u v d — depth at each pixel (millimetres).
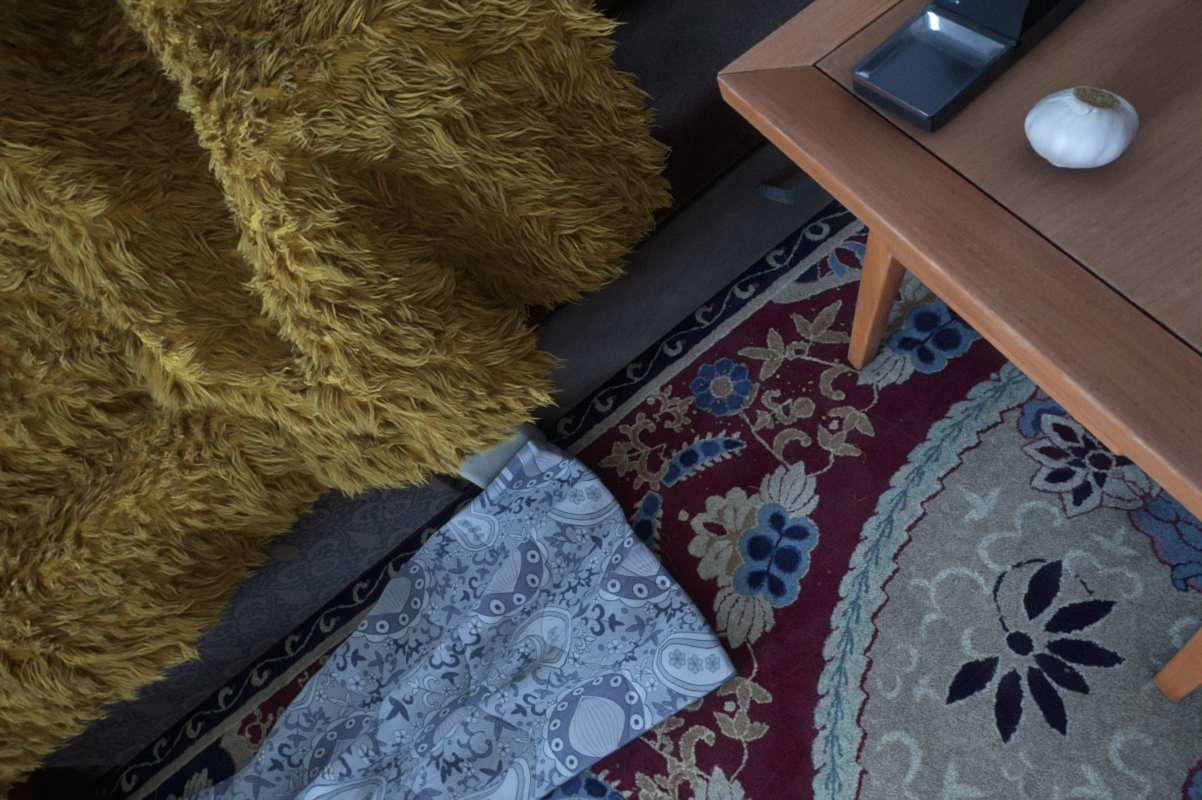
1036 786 742
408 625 1042
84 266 719
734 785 843
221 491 802
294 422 760
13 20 787
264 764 981
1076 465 848
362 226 638
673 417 1067
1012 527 846
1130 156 455
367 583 1145
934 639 829
